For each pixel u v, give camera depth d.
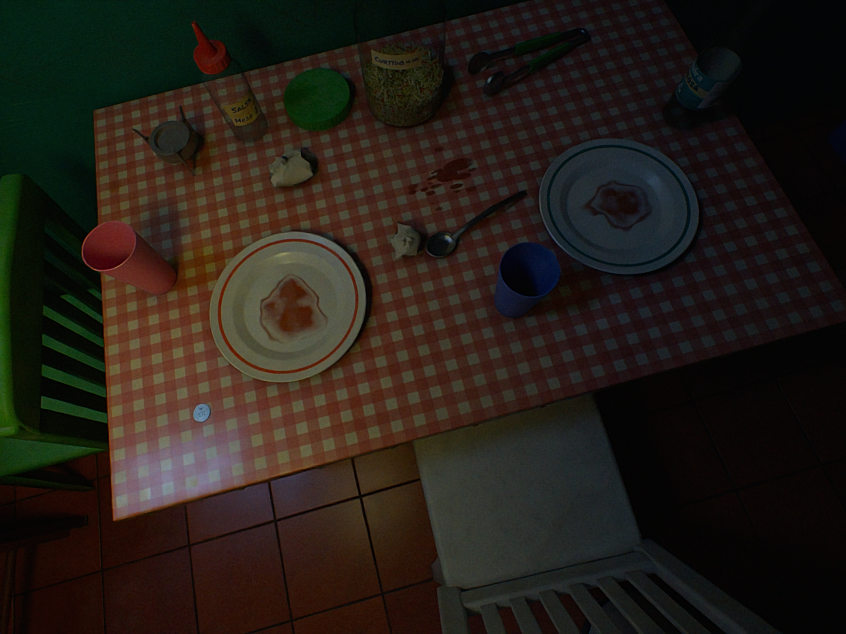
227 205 0.733
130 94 0.822
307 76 0.779
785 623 1.131
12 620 1.237
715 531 1.203
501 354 0.631
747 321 0.624
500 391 0.615
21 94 0.768
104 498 1.323
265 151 0.762
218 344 0.639
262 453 0.608
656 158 0.692
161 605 1.227
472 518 0.858
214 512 1.292
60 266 1.248
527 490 0.867
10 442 0.957
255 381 0.640
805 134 1.559
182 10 0.711
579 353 0.624
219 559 1.254
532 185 0.711
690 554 1.190
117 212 0.742
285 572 1.234
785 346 1.341
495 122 0.752
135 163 0.770
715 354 0.613
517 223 0.692
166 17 0.715
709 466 1.252
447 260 0.680
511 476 0.877
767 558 1.176
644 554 0.790
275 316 0.663
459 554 0.840
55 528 1.190
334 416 0.618
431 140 0.749
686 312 0.633
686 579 0.689
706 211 0.679
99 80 0.782
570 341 0.630
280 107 0.789
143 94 0.829
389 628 1.178
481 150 0.737
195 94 0.809
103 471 1.347
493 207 0.681
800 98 1.468
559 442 0.891
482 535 0.848
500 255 0.677
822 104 1.544
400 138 0.753
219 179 0.750
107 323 0.681
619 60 0.776
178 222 0.729
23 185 0.699
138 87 0.813
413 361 0.635
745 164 0.700
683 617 0.619
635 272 0.635
